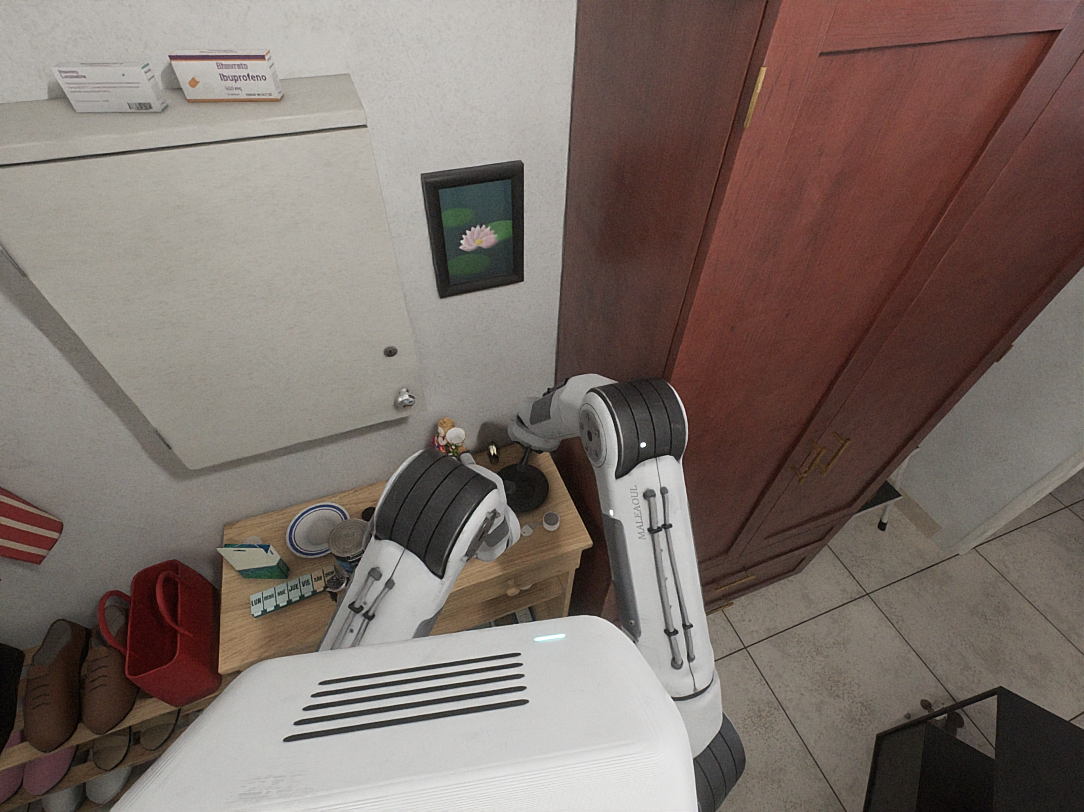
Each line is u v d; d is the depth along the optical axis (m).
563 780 0.126
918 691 1.751
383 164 0.787
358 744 0.144
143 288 0.648
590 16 0.699
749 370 0.818
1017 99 0.596
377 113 0.736
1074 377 1.553
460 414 1.253
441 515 0.451
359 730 0.150
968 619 1.919
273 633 1.048
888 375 1.014
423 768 0.132
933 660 1.819
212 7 0.600
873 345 0.889
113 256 0.611
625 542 0.537
